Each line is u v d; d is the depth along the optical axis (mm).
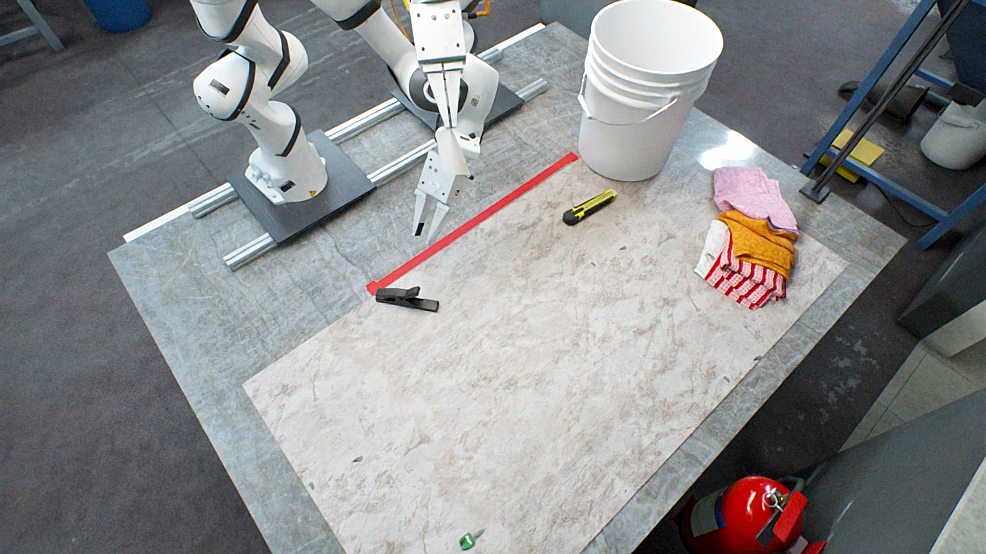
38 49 2965
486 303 1226
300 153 1265
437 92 844
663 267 1287
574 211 1355
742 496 1054
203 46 2994
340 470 1016
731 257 1232
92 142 2552
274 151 1225
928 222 2317
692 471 1023
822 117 2700
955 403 1010
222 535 1603
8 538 1594
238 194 1365
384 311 1212
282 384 1112
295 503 985
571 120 1588
